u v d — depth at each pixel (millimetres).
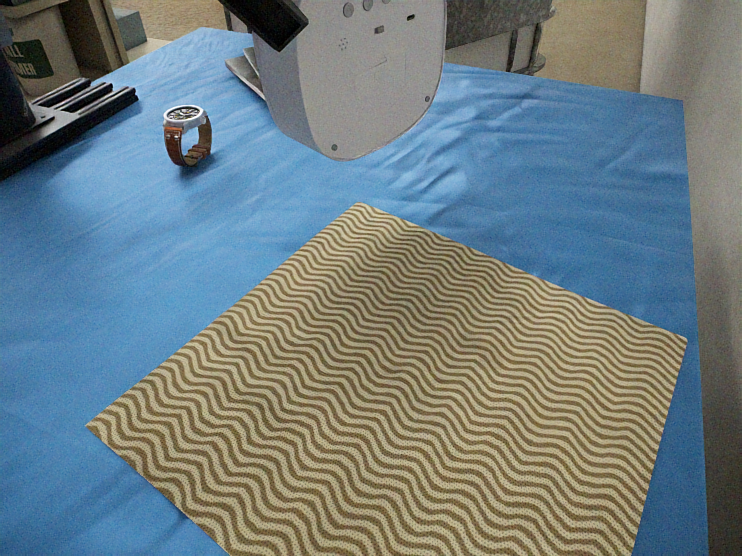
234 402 374
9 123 603
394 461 340
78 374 393
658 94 2022
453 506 318
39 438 353
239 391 381
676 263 486
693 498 322
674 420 363
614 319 432
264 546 301
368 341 415
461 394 378
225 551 300
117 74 823
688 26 1755
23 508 318
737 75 1022
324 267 480
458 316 435
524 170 606
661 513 315
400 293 455
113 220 537
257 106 733
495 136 667
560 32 3410
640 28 3483
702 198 1034
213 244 507
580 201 560
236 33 963
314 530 308
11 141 607
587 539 304
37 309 443
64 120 649
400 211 547
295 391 381
